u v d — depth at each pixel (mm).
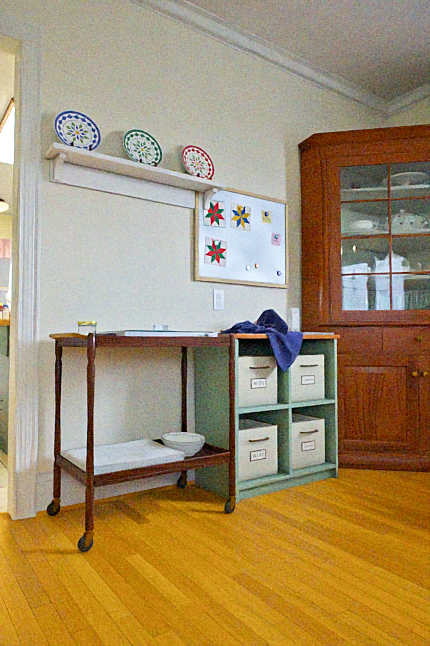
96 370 2183
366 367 2760
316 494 2273
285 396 2381
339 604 1320
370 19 2601
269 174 2859
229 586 1418
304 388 2489
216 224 2590
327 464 2539
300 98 3040
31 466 1990
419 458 2672
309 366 2516
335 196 2825
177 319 2447
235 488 2032
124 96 2314
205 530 1840
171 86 2474
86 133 2133
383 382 2733
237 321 2677
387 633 1189
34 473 1991
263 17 2585
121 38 2315
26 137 2025
